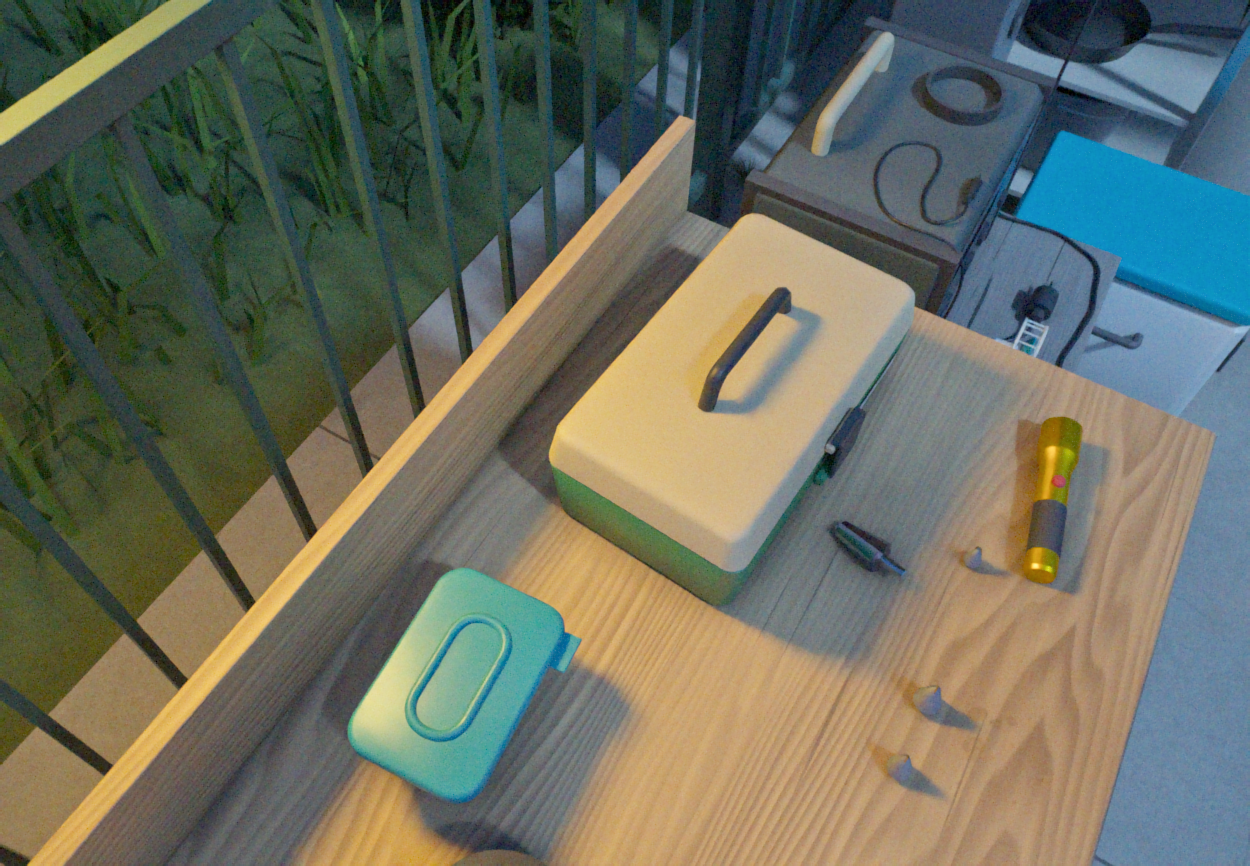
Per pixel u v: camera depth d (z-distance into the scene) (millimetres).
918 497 911
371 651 818
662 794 757
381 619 835
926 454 939
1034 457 938
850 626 838
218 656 689
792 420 810
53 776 1553
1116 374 1833
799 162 1248
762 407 817
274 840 733
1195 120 1874
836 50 2664
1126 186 1780
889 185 1226
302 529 1326
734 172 2380
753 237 930
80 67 756
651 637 829
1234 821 1542
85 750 1104
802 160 1250
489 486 911
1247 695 1658
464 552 872
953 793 760
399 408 1968
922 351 1010
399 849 731
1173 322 1694
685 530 772
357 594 807
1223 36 1942
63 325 829
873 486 917
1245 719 1634
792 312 877
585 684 805
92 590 1001
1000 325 1468
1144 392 1829
